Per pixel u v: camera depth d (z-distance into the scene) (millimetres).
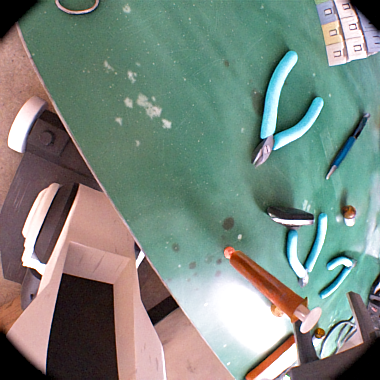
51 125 607
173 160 176
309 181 267
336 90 254
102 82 139
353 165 314
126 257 283
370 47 198
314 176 270
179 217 192
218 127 188
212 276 228
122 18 134
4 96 676
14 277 681
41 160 651
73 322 215
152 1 139
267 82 201
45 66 121
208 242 214
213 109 182
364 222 389
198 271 218
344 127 279
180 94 166
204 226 207
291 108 223
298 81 220
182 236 198
